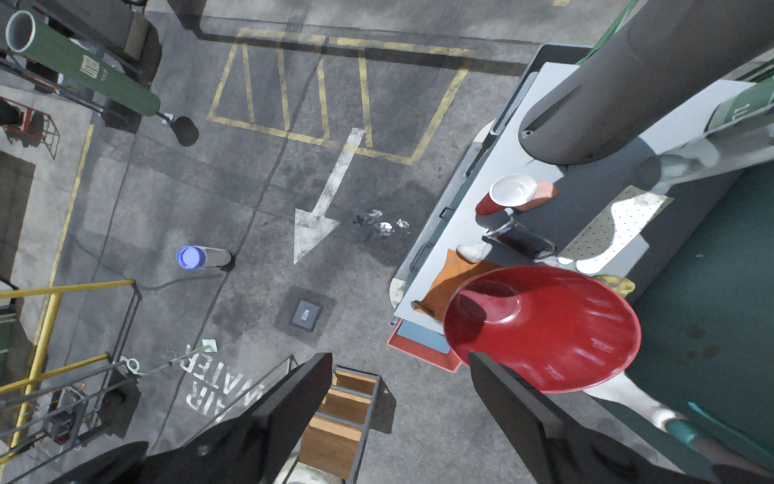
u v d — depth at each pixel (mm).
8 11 1687
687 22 168
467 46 1198
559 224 355
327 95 1418
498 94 1173
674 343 268
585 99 254
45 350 1676
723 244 276
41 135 2208
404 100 1296
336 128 1414
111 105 1931
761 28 158
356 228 1414
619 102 236
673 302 291
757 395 197
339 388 1253
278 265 1582
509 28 1142
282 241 1560
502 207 298
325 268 1488
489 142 764
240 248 1657
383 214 1367
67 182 2143
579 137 292
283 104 1502
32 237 2344
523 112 360
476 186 383
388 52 1306
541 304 334
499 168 373
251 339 1679
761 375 200
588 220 345
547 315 324
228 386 1763
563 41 1088
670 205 320
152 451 2041
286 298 1580
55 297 1569
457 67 1216
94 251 2098
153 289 1922
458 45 1209
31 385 1712
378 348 1422
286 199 1533
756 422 190
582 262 344
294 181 1512
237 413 1754
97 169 2024
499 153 372
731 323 234
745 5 151
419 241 1174
